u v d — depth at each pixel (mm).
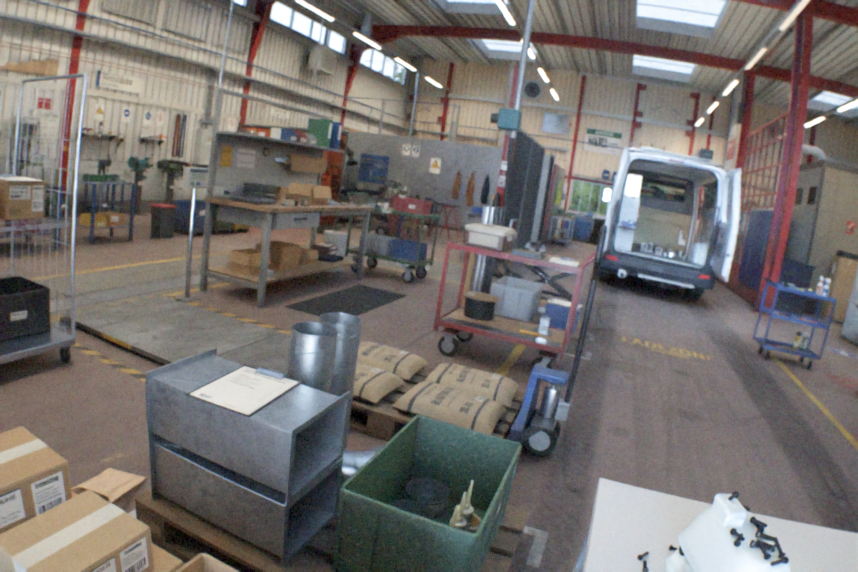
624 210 8635
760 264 9244
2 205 2513
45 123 7620
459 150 14825
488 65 19437
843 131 14762
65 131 8034
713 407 3630
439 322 4036
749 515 645
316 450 1682
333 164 16032
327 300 5263
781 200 8269
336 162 16352
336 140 6089
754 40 10605
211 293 4899
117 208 9539
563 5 11781
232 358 3258
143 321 3636
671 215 10844
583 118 18446
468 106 20002
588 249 15910
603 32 13266
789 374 4769
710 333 6265
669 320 6725
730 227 6886
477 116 19950
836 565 719
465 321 4097
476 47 17171
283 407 1517
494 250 3916
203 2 10190
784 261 9067
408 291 6234
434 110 20533
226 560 1578
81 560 806
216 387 1561
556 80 18603
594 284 2521
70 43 7626
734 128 13419
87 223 6437
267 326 4183
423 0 13328
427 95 20486
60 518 899
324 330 1923
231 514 1513
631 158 8248
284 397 1585
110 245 6434
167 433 1565
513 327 4163
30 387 2449
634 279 10451
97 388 2621
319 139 5926
